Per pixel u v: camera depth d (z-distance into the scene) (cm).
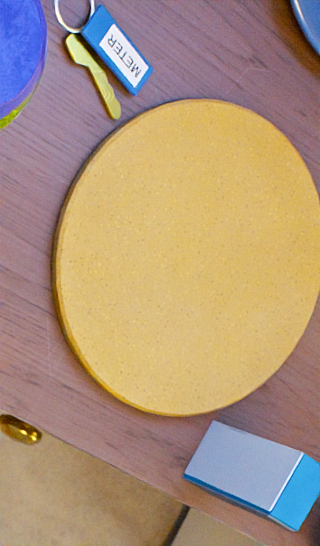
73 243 70.3
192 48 71.3
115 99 69.8
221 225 74.1
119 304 72.6
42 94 68.2
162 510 178.6
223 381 77.2
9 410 72.5
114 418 75.7
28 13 53.9
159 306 73.8
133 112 70.8
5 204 68.9
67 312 71.3
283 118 75.1
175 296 74.0
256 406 80.0
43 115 68.5
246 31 72.5
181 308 74.4
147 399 75.1
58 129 69.1
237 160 73.4
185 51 71.2
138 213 71.5
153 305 73.6
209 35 71.5
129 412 76.0
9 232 69.5
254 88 73.7
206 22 71.2
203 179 72.7
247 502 72.8
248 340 77.1
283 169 74.9
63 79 68.4
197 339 75.5
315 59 75.0
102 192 70.2
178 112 70.9
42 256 70.7
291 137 75.7
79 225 70.1
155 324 74.0
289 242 76.5
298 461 70.7
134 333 73.5
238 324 76.5
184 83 71.7
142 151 70.6
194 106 71.2
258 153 73.9
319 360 81.2
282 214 75.7
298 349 80.2
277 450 72.5
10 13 53.6
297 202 76.0
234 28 72.1
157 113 70.3
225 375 77.1
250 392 78.4
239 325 76.6
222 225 74.1
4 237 69.4
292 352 80.1
